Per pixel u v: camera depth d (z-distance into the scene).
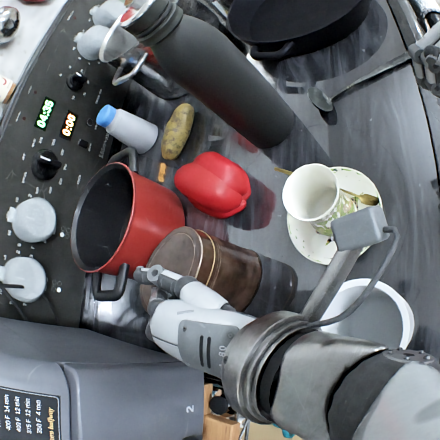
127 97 0.667
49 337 0.331
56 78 0.513
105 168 0.459
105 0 0.596
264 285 0.370
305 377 0.128
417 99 0.312
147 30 0.244
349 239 0.151
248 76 0.319
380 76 0.347
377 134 0.335
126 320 0.491
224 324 0.183
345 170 0.335
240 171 0.380
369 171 0.331
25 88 0.460
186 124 0.496
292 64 0.435
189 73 0.288
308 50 0.412
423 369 0.087
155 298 0.226
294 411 0.127
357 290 0.230
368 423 0.073
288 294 0.350
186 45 0.265
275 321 0.155
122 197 0.525
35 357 0.219
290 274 0.355
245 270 0.349
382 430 0.064
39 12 0.526
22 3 0.483
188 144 0.514
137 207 0.396
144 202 0.408
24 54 0.514
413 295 0.271
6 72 0.485
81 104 0.565
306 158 0.382
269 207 0.395
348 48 0.385
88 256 0.466
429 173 0.289
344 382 0.113
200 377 0.329
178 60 0.275
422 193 0.290
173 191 0.503
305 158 0.383
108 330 0.512
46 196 0.502
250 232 0.401
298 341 0.140
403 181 0.305
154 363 0.313
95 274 0.440
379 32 0.360
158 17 0.236
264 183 0.408
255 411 0.141
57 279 0.508
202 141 0.497
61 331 0.403
